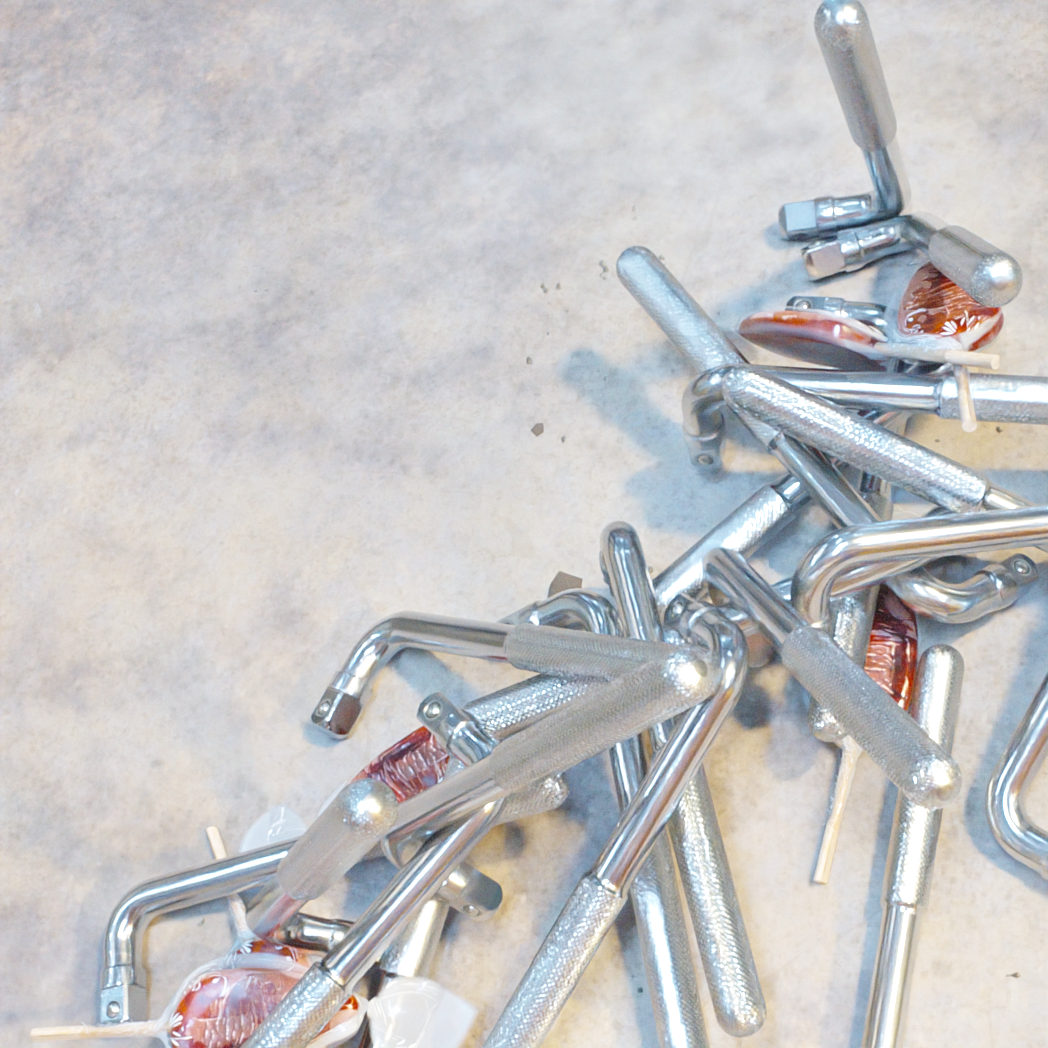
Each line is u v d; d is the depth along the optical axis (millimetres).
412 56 843
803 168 777
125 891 711
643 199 787
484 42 838
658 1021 634
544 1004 606
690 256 771
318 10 865
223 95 857
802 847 665
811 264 742
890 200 721
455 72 834
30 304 832
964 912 644
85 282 830
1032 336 725
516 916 676
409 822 613
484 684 715
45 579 773
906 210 759
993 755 664
